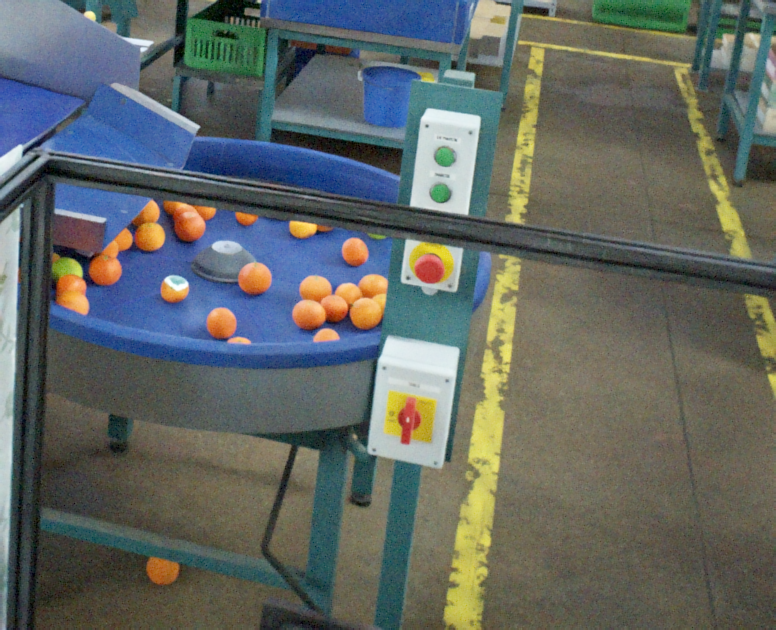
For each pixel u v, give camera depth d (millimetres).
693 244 4593
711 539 2851
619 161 5464
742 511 2969
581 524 2865
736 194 5172
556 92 6485
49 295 1005
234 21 5774
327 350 2002
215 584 2560
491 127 1625
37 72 2924
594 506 2938
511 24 5959
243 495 2864
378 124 4971
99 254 2455
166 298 2319
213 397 1995
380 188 2824
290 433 2183
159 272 2456
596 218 4768
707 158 5611
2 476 1043
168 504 2807
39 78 2926
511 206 4816
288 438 2186
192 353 1972
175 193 944
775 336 3902
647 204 4977
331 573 2221
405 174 1669
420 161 1601
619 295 4103
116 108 2844
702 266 871
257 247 2614
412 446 1665
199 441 3063
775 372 3670
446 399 1637
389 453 1676
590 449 3178
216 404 1998
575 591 2634
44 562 2581
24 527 1050
